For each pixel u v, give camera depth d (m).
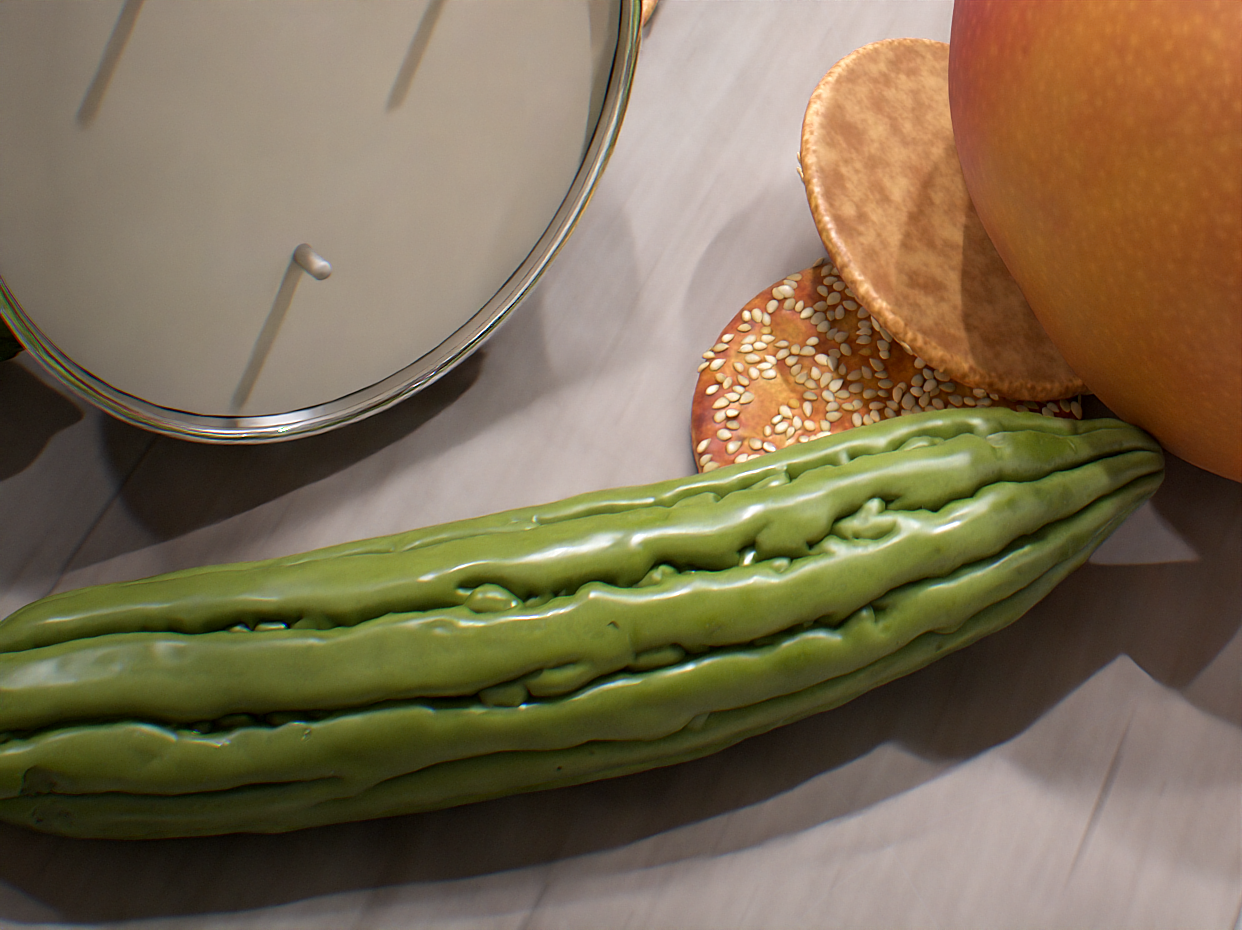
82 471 0.490
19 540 0.480
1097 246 0.446
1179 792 0.458
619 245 0.527
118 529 0.483
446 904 0.440
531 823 0.450
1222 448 0.458
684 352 0.512
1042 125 0.449
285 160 0.466
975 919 0.442
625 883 0.444
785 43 0.562
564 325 0.514
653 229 0.530
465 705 0.431
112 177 0.450
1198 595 0.482
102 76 0.443
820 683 0.446
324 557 0.441
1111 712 0.467
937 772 0.459
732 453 0.491
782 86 0.555
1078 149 0.443
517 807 0.452
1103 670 0.472
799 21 0.566
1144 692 0.470
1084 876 0.448
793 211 0.534
